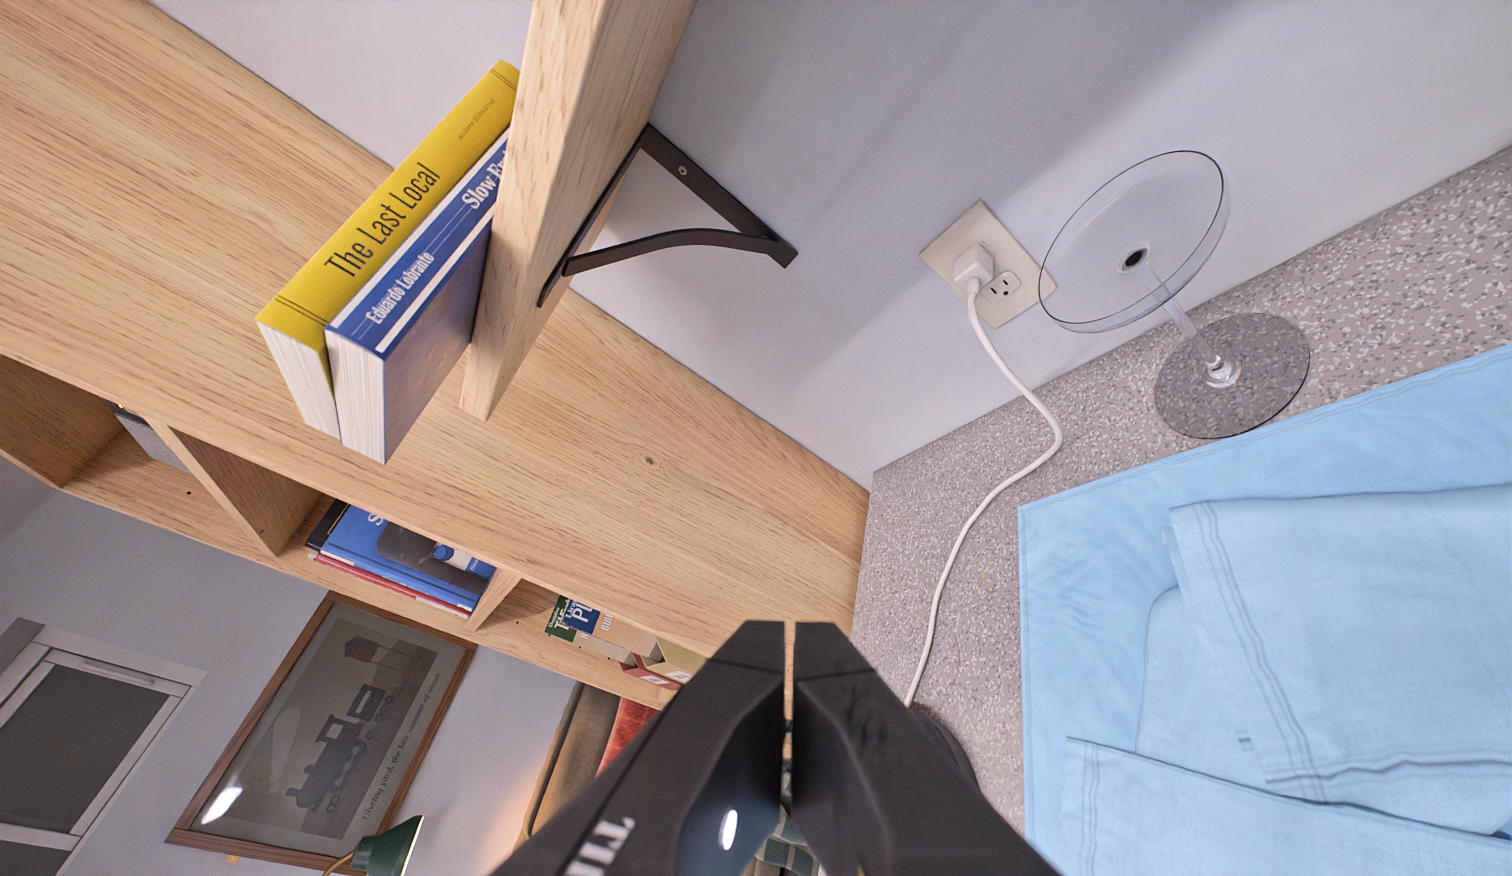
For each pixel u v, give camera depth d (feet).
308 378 0.757
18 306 1.206
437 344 0.882
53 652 4.471
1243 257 1.381
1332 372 1.163
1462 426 0.959
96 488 2.448
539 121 0.678
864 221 1.551
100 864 4.036
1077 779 1.223
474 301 0.973
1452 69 1.019
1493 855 0.716
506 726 5.800
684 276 1.877
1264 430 1.221
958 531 1.897
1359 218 1.251
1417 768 0.789
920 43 1.184
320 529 2.518
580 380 1.957
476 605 2.866
